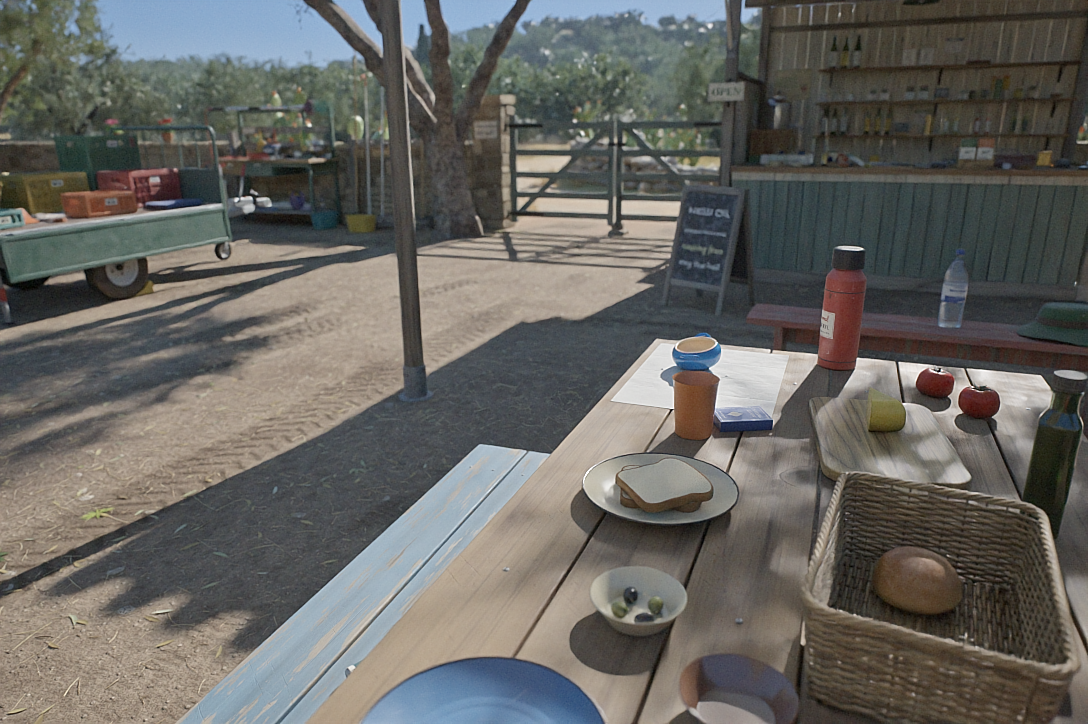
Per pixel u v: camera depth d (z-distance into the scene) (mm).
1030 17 6763
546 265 7006
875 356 4207
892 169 5582
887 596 799
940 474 1087
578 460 1185
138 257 5737
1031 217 5375
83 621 2010
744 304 5435
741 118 6755
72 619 2017
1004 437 1255
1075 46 6727
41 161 12028
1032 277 5479
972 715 613
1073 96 6792
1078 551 922
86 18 14973
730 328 4805
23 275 4948
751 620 801
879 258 5823
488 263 7133
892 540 887
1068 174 5192
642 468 1079
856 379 1543
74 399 3663
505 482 1782
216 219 6432
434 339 4627
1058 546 934
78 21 14999
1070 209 5275
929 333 2993
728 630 786
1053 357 2953
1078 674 718
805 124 7722
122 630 1976
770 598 838
